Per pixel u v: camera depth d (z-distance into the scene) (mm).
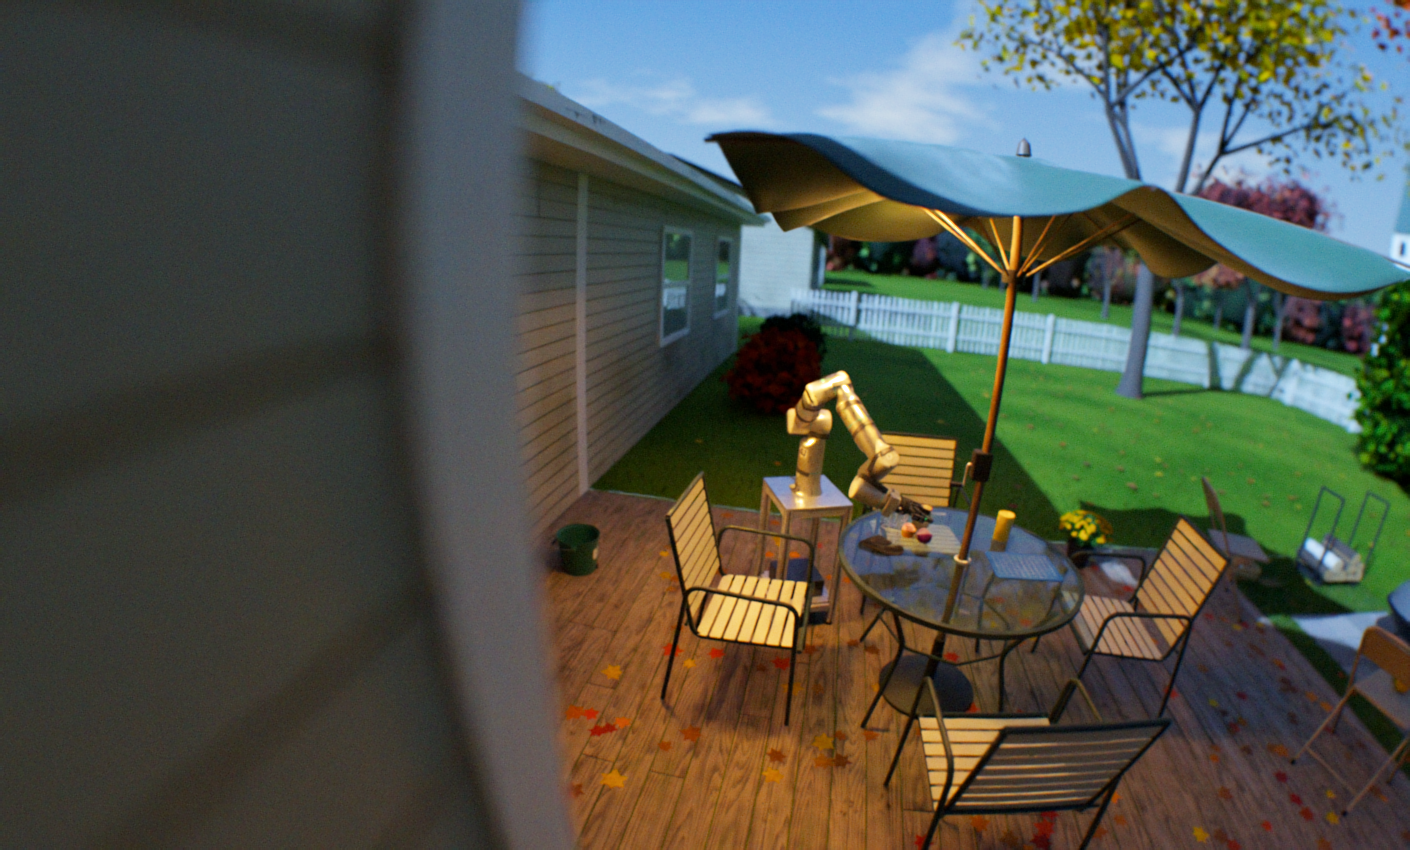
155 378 111
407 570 229
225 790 126
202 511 129
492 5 207
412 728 230
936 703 1517
